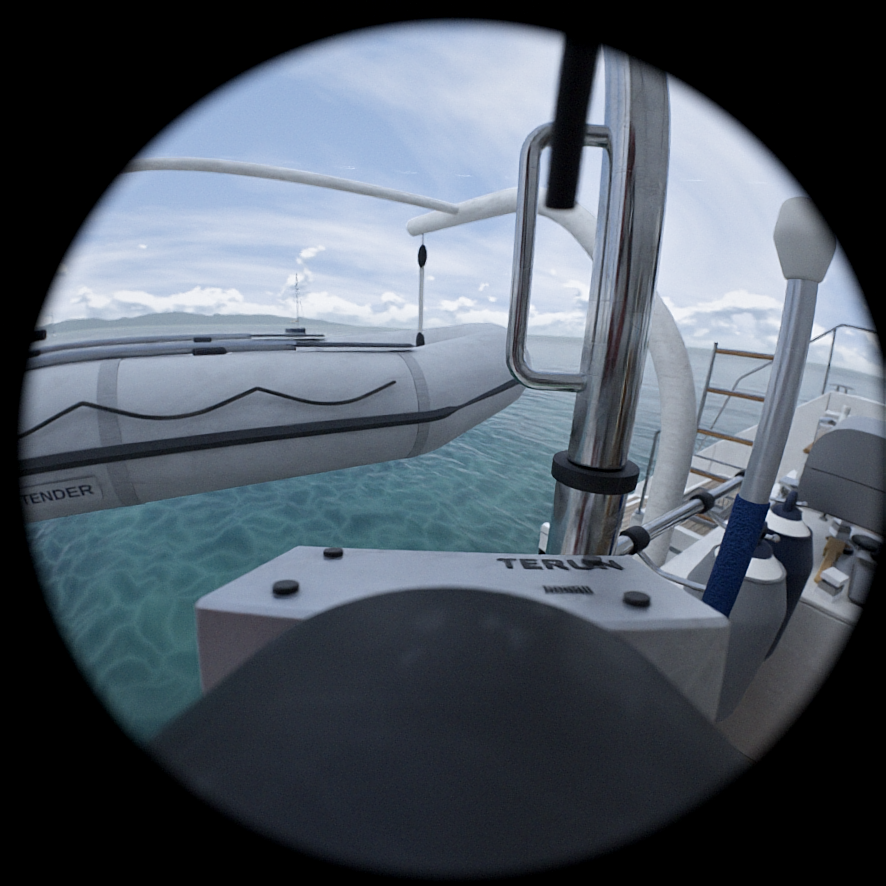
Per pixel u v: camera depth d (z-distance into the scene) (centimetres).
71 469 75.0
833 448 86.7
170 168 96.2
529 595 8.6
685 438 95.2
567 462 30.8
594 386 27.7
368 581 9.3
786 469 315.4
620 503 29.7
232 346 106.1
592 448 28.8
